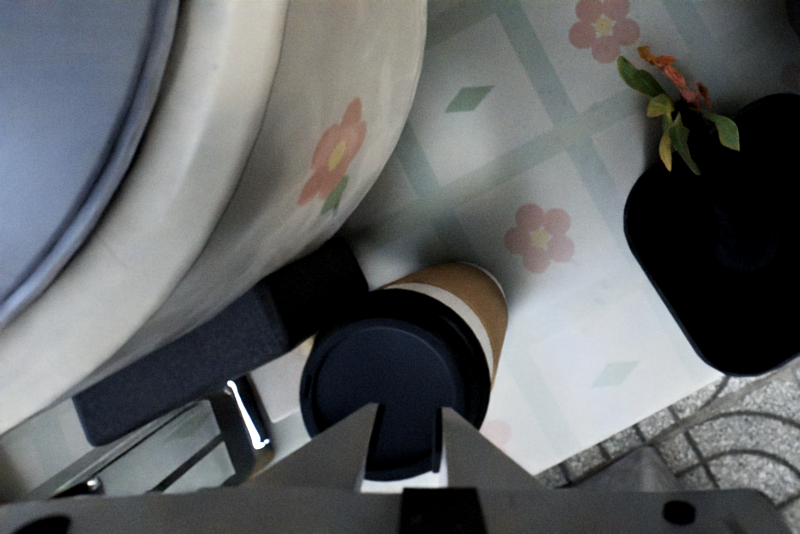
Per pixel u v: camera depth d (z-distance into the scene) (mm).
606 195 330
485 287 287
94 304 147
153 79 146
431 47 337
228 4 157
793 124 272
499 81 336
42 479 307
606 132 333
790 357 245
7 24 131
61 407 311
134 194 150
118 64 141
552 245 326
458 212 327
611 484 978
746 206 236
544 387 317
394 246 324
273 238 204
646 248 263
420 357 219
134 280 151
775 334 263
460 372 218
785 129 274
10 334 146
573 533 107
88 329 149
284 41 170
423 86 334
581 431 315
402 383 218
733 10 342
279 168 184
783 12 342
